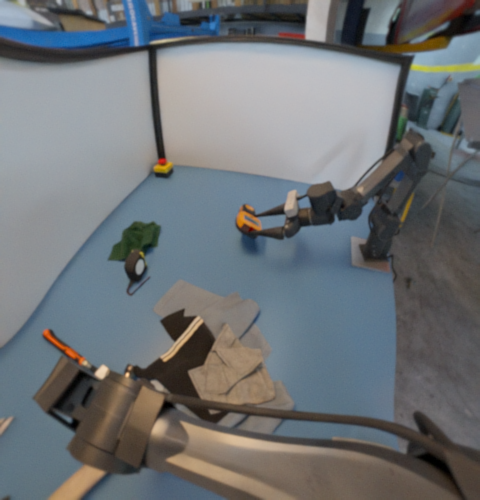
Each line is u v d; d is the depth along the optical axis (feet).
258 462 0.388
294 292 2.407
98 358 1.827
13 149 1.599
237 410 0.462
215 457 0.403
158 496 1.128
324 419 0.417
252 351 1.871
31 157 1.785
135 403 0.477
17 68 1.523
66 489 1.100
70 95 1.994
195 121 3.679
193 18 17.049
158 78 3.293
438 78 16.251
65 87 1.899
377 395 1.575
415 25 6.886
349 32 8.057
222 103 3.385
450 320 4.585
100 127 2.662
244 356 1.842
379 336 1.999
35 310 2.081
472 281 5.407
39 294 2.160
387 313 2.172
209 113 3.538
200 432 0.454
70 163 2.359
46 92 1.734
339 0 4.135
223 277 2.542
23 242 1.887
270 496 0.343
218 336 1.973
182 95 3.428
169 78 3.267
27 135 1.683
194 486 1.159
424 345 4.234
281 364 1.886
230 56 2.863
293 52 2.613
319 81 2.796
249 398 1.634
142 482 1.167
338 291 2.401
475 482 0.331
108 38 8.091
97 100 2.422
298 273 2.576
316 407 1.584
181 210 3.333
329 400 1.616
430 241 6.711
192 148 4.009
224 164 4.053
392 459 0.365
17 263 1.834
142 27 6.283
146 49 2.735
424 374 3.752
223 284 2.479
